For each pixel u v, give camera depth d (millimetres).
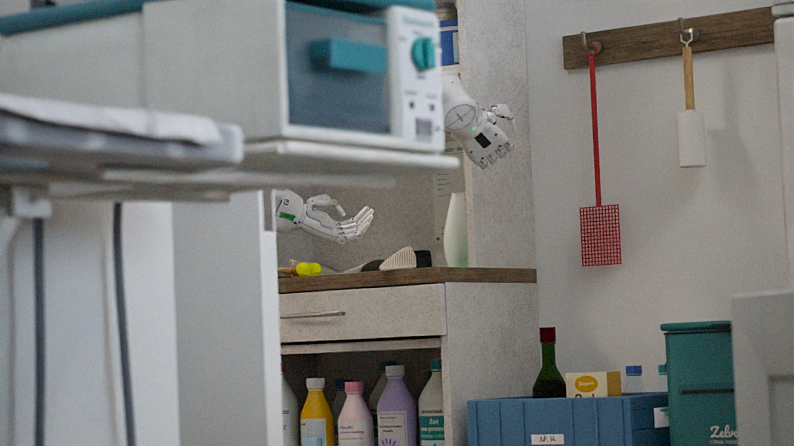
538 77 4278
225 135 1621
